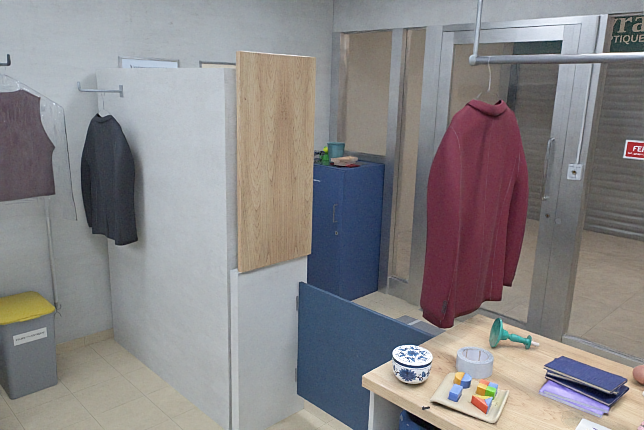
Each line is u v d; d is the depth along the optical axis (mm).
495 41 3677
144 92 2916
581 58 1488
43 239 3342
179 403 3035
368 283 4689
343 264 4400
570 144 3417
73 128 3344
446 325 1736
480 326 2006
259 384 2740
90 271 3592
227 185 2490
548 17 3402
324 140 4918
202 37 3853
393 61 4309
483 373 1639
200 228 2701
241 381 2647
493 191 1802
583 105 3328
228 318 2643
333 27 4717
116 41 3431
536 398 1545
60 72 3232
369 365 2509
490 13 3672
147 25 3553
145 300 3290
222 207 2530
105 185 3141
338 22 4667
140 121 2999
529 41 3525
